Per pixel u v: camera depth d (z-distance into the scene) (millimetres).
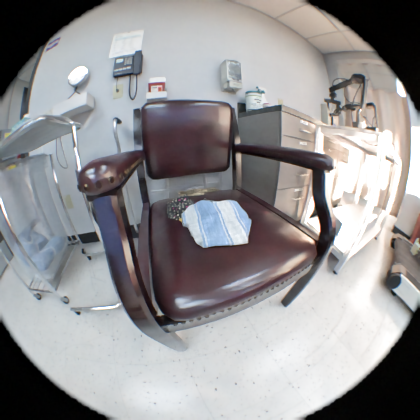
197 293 236
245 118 863
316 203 341
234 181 809
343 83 358
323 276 598
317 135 639
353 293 411
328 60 697
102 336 338
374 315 206
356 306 332
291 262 290
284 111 566
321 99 1075
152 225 470
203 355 342
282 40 593
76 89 426
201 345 384
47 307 321
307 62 777
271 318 464
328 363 157
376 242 673
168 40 483
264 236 350
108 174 141
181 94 752
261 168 858
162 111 511
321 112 1153
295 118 606
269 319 461
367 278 440
